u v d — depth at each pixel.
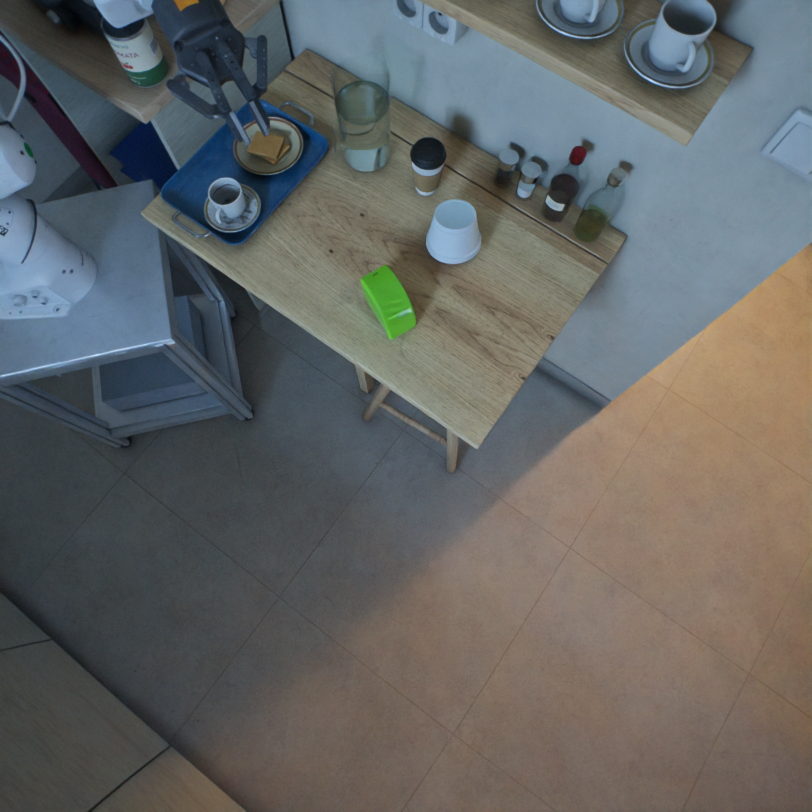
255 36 1.148
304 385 1.801
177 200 1.121
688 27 0.663
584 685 1.560
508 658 1.580
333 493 1.705
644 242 1.097
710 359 1.836
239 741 1.514
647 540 1.673
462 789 1.485
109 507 1.689
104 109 1.452
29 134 1.724
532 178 1.061
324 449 1.743
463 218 1.019
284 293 1.069
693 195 0.936
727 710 1.542
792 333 1.865
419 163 1.031
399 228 1.109
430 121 1.181
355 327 1.050
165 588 1.625
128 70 1.005
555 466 1.733
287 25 1.213
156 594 1.621
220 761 1.500
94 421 1.535
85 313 1.153
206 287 1.642
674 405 1.791
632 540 1.673
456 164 1.151
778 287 1.913
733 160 0.836
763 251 0.937
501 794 1.482
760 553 1.663
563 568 1.649
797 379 1.819
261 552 1.655
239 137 0.680
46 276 1.071
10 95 1.618
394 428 1.763
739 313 1.883
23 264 1.024
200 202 1.119
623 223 1.090
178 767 1.355
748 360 1.836
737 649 1.587
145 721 1.525
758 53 0.699
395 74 1.140
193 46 0.644
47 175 1.859
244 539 1.666
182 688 1.551
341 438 1.753
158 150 1.536
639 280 1.196
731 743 1.519
